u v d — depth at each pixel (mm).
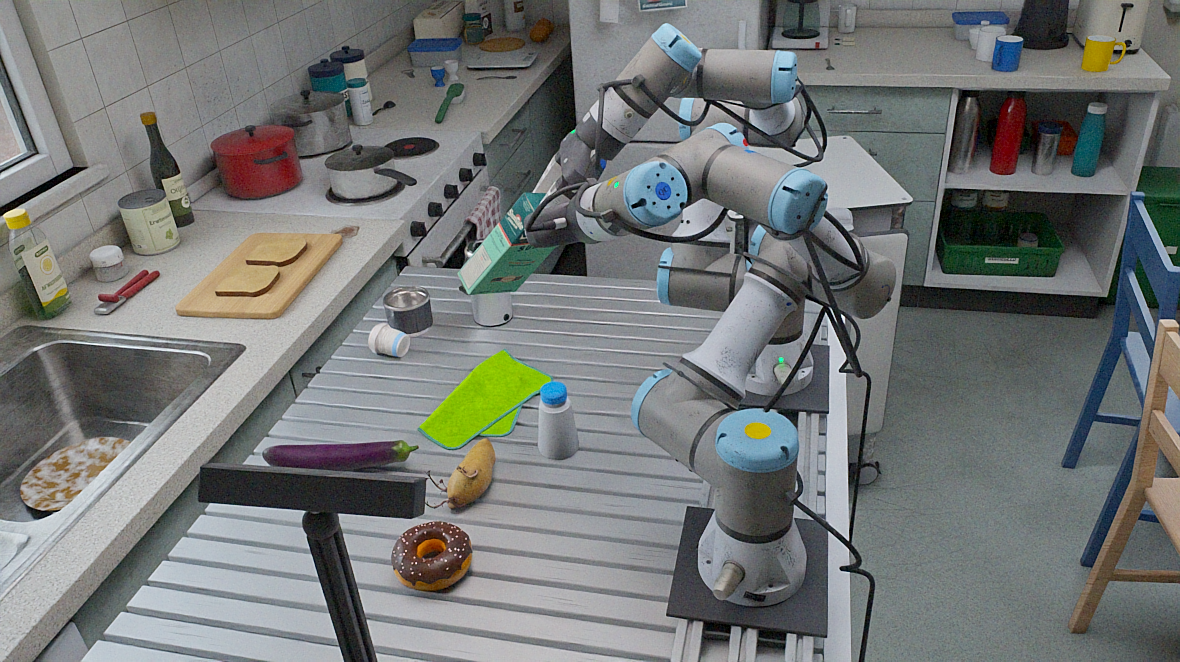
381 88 2997
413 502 653
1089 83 2736
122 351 1692
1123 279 2253
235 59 2438
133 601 1157
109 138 2018
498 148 2805
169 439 1435
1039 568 2278
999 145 3032
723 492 1013
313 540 694
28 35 1828
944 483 2560
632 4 2842
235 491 675
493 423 1425
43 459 1685
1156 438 1758
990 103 3396
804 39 3134
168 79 2190
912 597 2224
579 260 3838
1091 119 2932
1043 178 3032
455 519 1256
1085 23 2940
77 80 1918
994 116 3417
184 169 2269
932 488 2545
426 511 1269
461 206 2456
